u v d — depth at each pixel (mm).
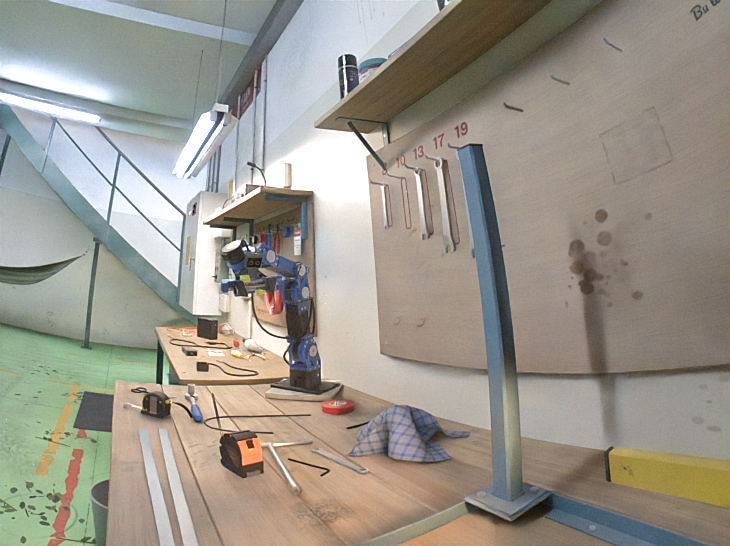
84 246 4586
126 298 4366
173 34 2839
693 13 419
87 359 2937
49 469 867
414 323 768
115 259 4653
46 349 2892
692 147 373
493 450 263
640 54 497
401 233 939
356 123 1179
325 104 1653
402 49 866
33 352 2648
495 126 763
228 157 3167
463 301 669
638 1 518
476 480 295
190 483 331
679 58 429
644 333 318
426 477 334
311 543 206
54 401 1665
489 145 763
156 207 5361
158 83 3735
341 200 1318
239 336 1832
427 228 838
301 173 1705
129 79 3682
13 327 3368
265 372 1086
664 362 267
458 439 445
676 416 214
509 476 224
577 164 555
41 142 5209
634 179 446
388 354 797
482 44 840
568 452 292
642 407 262
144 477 326
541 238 567
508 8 736
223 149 3428
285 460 434
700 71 391
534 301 522
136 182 5473
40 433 1170
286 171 1807
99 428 1441
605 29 572
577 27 630
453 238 768
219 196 2867
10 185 4624
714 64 372
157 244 5024
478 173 502
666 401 239
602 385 337
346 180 1326
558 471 256
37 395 1672
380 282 945
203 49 3228
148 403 611
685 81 411
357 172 1273
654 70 466
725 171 313
